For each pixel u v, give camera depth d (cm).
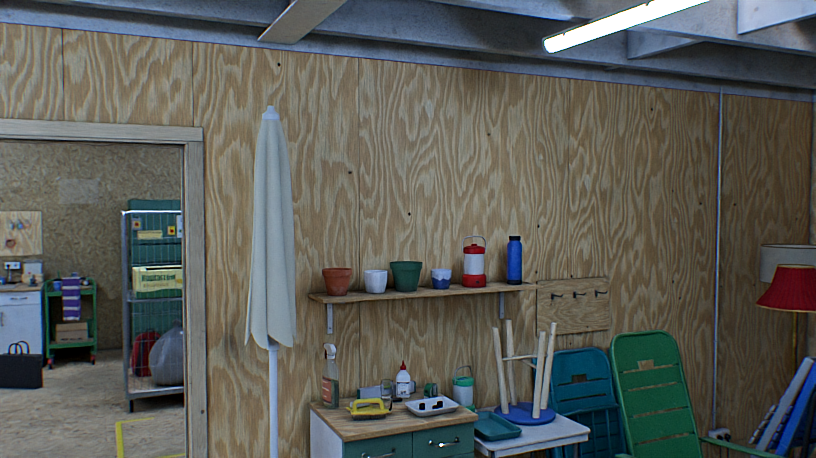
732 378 419.4
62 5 252.2
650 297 386.9
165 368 567.2
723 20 283.8
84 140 257.4
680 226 394.7
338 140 301.8
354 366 309.8
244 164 284.3
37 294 697.5
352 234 306.6
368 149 308.2
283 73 289.8
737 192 414.3
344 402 299.2
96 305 780.1
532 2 242.0
